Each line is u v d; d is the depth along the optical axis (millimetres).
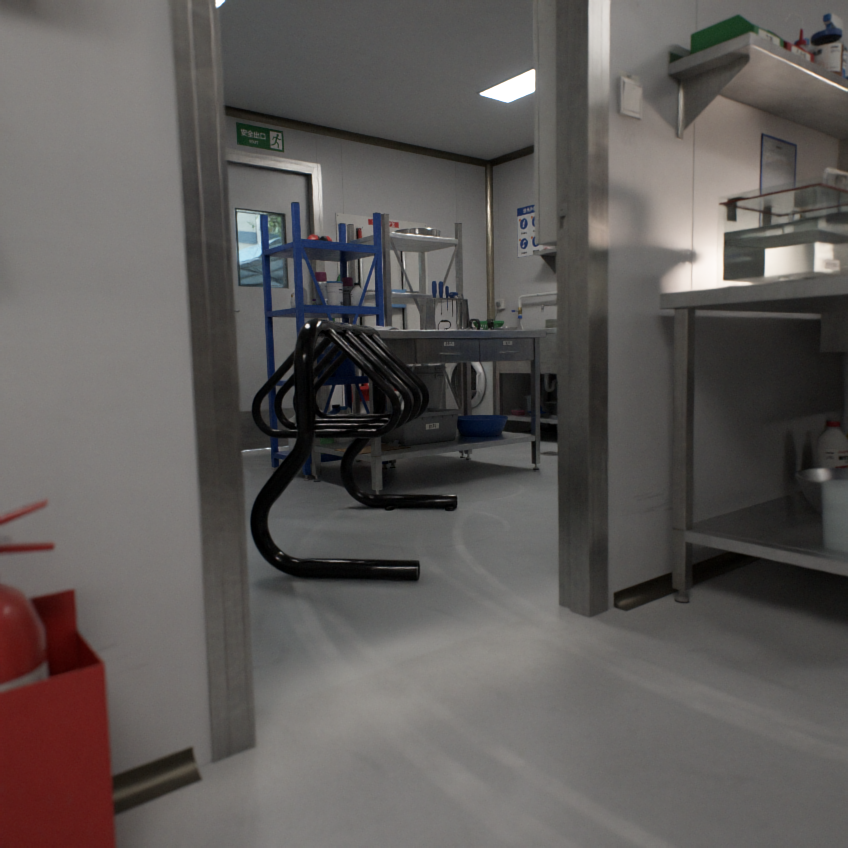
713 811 1046
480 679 1477
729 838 989
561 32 1743
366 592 2036
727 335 2141
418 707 1367
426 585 2085
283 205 5273
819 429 2565
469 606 1903
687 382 1829
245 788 1127
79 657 1003
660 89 1859
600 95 1705
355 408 4541
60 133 1006
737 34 1778
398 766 1174
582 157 1707
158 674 1137
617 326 1811
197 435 1146
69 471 1038
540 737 1252
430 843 990
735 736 1244
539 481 3717
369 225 5666
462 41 3949
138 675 1118
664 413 1963
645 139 1834
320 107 4926
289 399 5399
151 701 1133
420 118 5200
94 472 1059
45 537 1024
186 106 1104
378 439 3380
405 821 1037
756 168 2182
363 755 1209
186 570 1154
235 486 1191
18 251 982
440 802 1078
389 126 5363
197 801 1098
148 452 1105
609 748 1213
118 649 1096
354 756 1207
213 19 1123
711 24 1983
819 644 1618
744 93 2024
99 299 1049
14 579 1003
